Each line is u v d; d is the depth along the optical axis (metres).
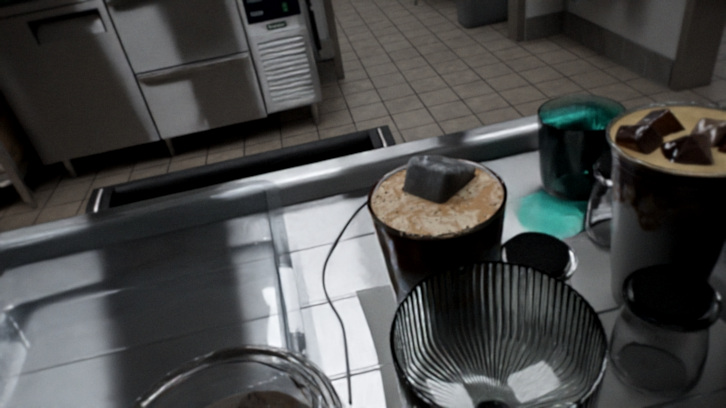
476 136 0.620
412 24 4.209
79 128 2.596
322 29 3.243
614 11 2.925
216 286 0.514
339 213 0.585
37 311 0.525
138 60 2.471
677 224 0.330
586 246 0.477
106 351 0.462
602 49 3.099
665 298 0.317
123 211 0.603
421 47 3.718
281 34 2.540
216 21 2.435
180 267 0.548
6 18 2.278
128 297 0.521
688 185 0.308
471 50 3.512
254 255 0.545
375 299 0.463
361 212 0.579
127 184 0.743
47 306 0.527
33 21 2.300
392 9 4.678
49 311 0.522
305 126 2.928
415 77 3.272
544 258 0.361
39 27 2.345
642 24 2.718
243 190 0.602
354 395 0.387
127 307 0.509
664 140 0.336
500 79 3.044
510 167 0.608
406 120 2.793
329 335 0.439
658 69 2.656
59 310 0.521
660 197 0.324
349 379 0.395
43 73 2.427
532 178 0.582
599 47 3.125
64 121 2.565
